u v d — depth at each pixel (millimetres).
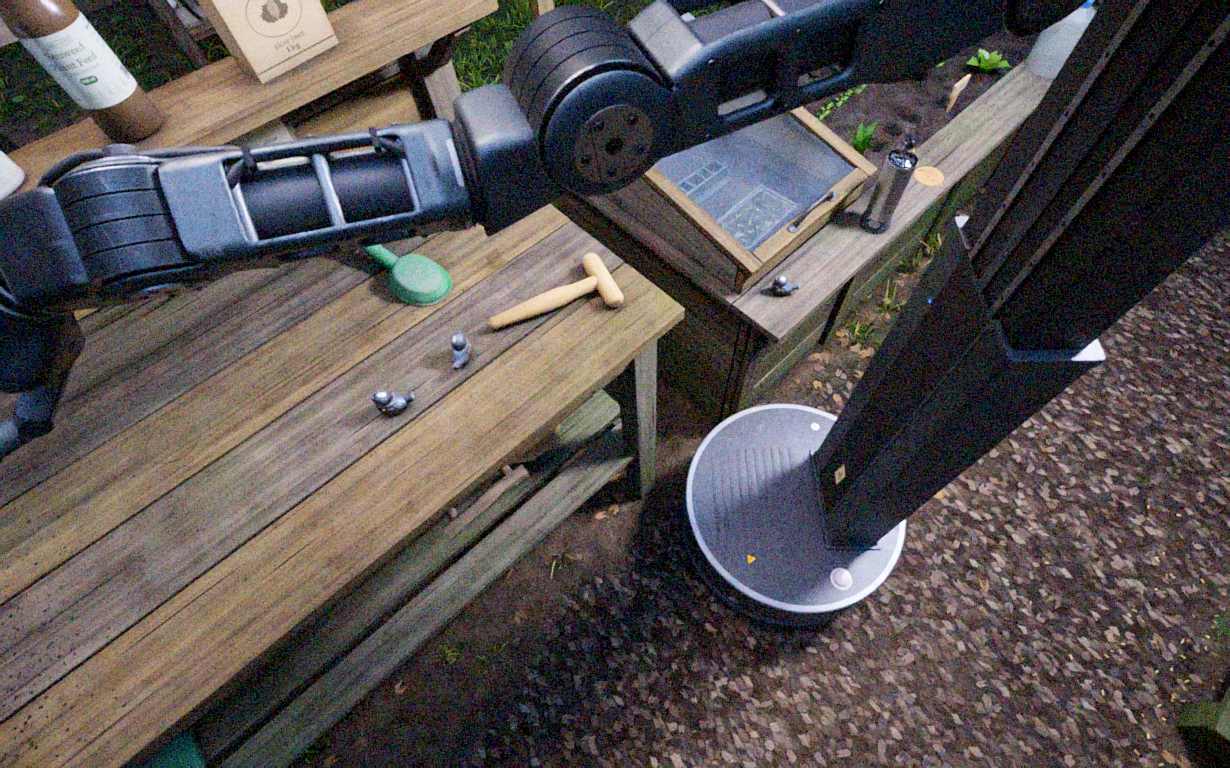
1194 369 1852
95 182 290
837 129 1679
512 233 1081
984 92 1747
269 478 845
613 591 1568
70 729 690
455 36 834
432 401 903
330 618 1245
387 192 346
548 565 1610
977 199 2273
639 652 1488
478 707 1438
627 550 1623
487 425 877
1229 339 1906
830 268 1342
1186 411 1778
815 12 350
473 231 1087
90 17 3239
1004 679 1429
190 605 758
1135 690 1407
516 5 3037
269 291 1029
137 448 878
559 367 925
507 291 1010
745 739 1385
